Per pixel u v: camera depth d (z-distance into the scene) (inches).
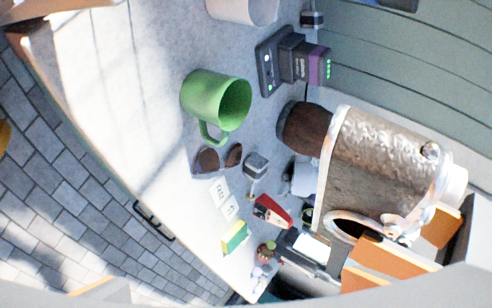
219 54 17.17
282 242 44.09
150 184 16.73
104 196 50.59
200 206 22.26
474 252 4.48
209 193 22.62
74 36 9.15
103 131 12.51
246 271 37.71
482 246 4.57
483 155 23.39
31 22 14.24
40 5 5.37
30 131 32.86
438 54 20.21
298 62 21.17
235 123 16.64
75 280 49.47
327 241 153.15
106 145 12.97
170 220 19.71
